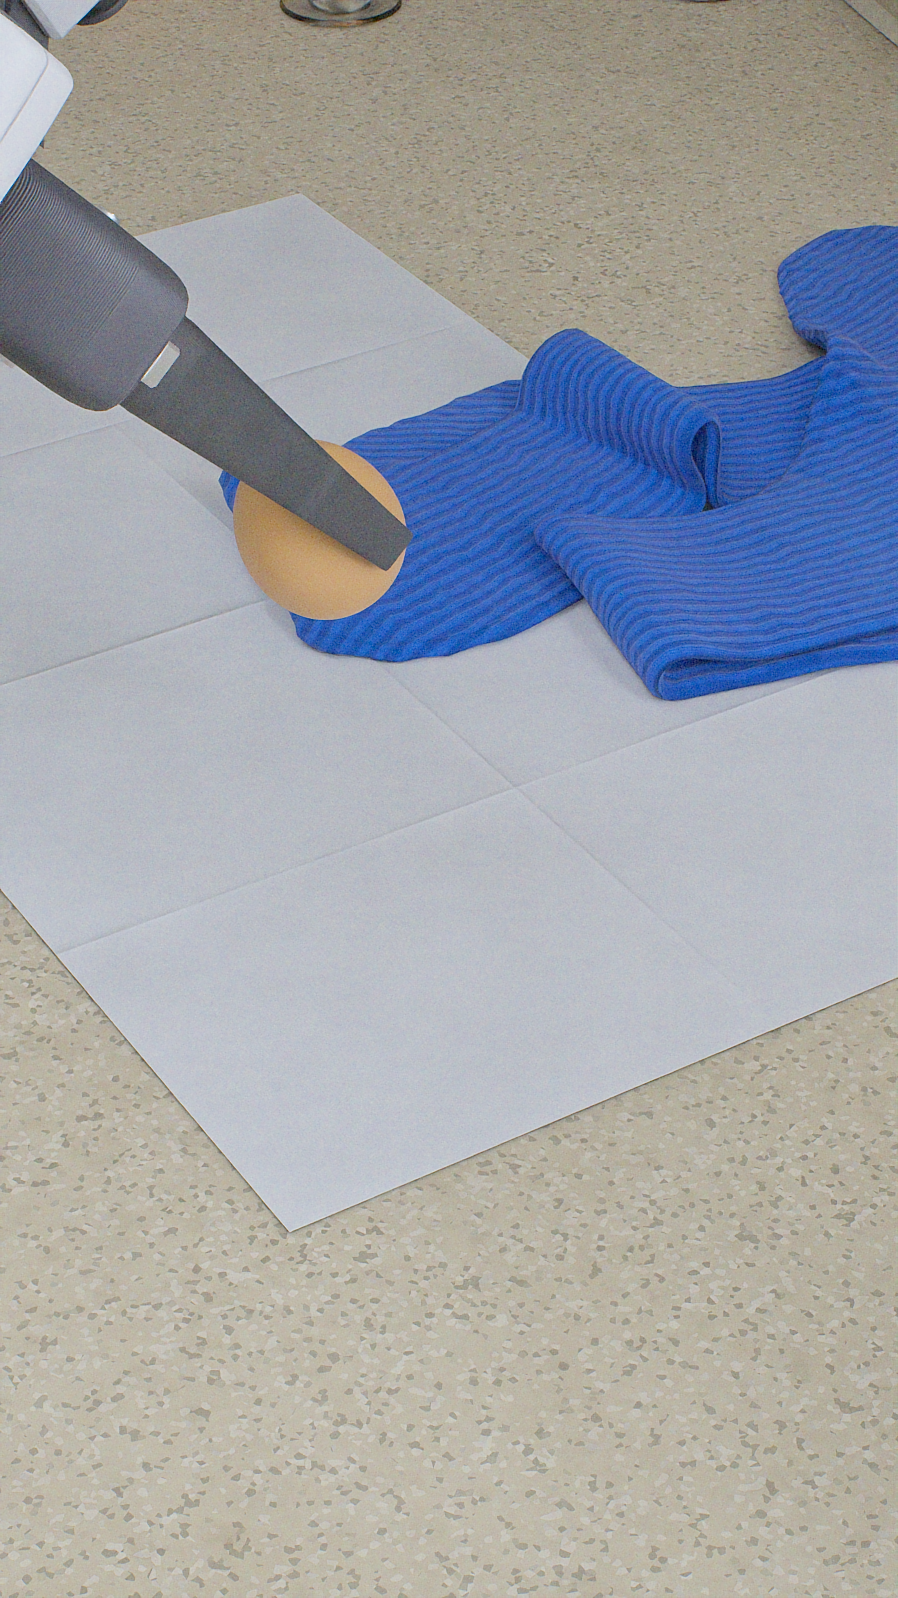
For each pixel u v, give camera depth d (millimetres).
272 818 870
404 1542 663
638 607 919
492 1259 731
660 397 987
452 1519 668
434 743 898
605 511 989
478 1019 800
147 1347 709
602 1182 752
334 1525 667
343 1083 780
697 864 852
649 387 991
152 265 655
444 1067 785
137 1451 684
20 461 1029
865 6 1331
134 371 660
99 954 822
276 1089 778
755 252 1152
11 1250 734
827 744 897
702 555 960
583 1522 667
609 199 1189
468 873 849
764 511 983
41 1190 750
